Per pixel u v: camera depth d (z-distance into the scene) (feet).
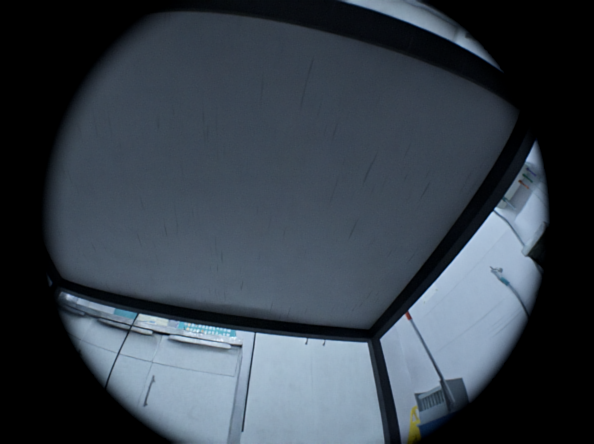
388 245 2.094
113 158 1.588
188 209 1.877
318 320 2.961
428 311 5.961
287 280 2.440
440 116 1.377
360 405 3.888
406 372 6.088
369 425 3.606
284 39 1.153
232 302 2.732
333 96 1.337
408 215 1.876
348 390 4.087
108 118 1.399
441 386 2.981
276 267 2.311
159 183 1.725
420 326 6.138
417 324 6.283
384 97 1.328
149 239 2.105
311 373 4.241
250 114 1.410
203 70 1.248
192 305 2.812
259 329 2.850
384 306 2.742
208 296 2.668
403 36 1.007
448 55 1.039
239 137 1.502
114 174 1.672
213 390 3.489
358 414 3.750
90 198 1.816
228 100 1.357
